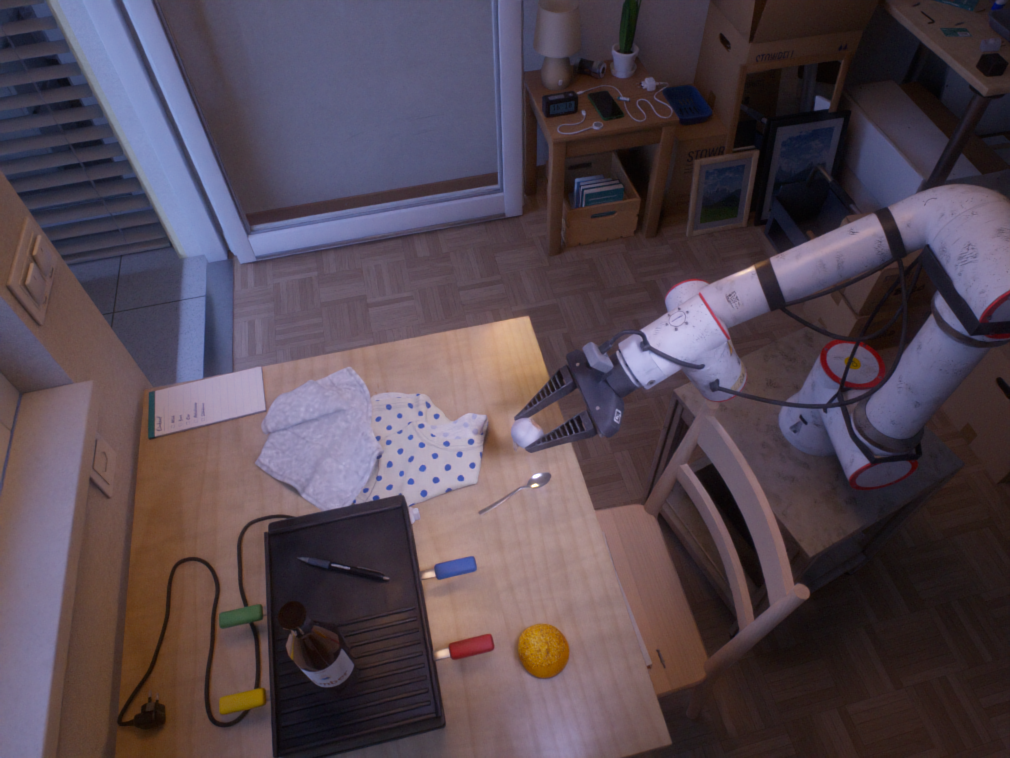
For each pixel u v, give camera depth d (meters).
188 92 2.038
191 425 1.268
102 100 2.094
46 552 0.920
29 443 1.022
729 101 2.412
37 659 0.837
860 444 1.193
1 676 0.826
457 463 1.191
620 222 2.576
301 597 0.987
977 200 0.924
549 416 1.274
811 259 1.038
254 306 2.466
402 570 1.008
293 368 1.349
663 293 2.469
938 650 1.734
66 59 2.191
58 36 2.133
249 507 1.176
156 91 2.106
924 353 1.023
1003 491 1.990
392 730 0.898
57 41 2.043
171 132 2.186
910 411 1.097
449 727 0.971
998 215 0.902
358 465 1.199
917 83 2.712
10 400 1.045
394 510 1.065
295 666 0.931
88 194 2.406
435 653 0.988
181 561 1.115
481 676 1.010
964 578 1.842
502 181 2.575
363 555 1.023
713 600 1.823
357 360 1.358
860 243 1.012
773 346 1.588
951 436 2.103
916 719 1.641
